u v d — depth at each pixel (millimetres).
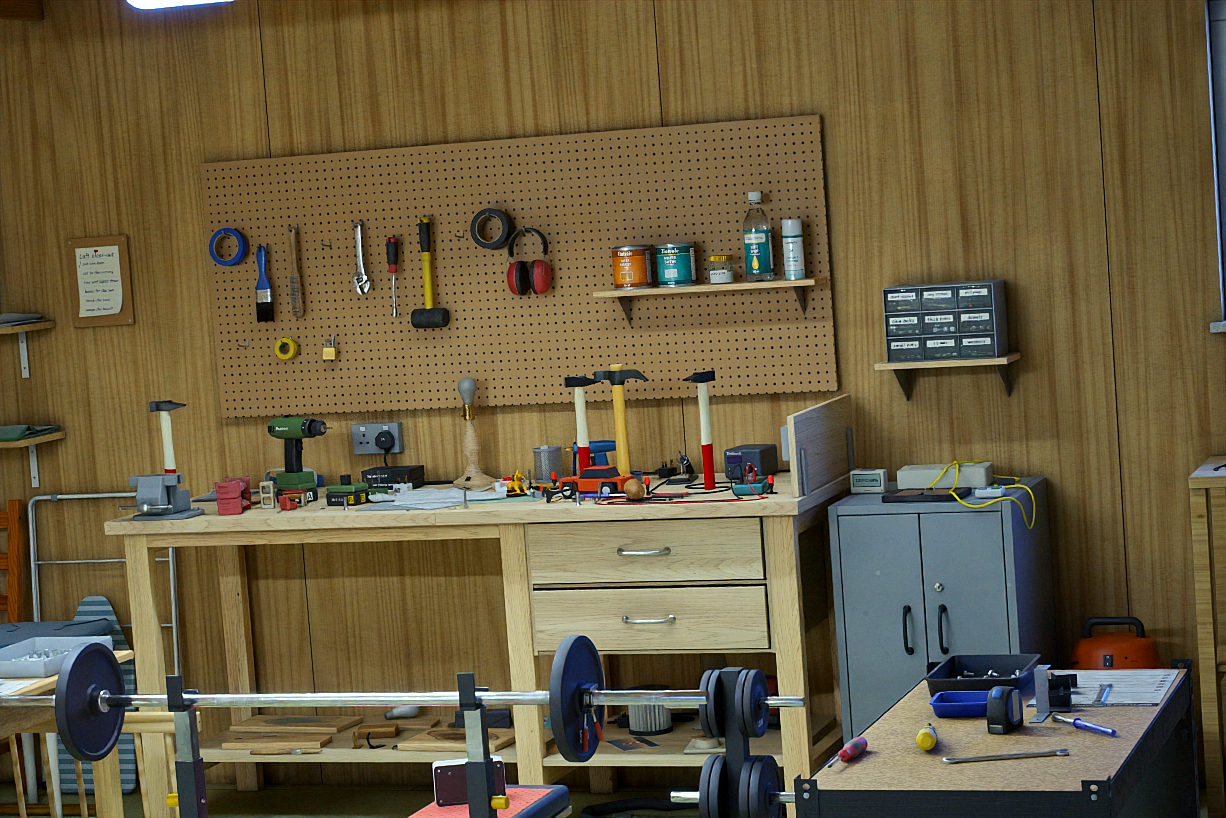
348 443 8147
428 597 8111
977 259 7471
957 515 7045
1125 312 7354
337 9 8019
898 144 7511
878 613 7140
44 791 8484
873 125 7529
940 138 7471
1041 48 7357
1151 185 7298
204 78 8182
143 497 7565
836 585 7170
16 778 6508
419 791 8094
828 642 7719
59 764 8424
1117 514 7415
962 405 7525
